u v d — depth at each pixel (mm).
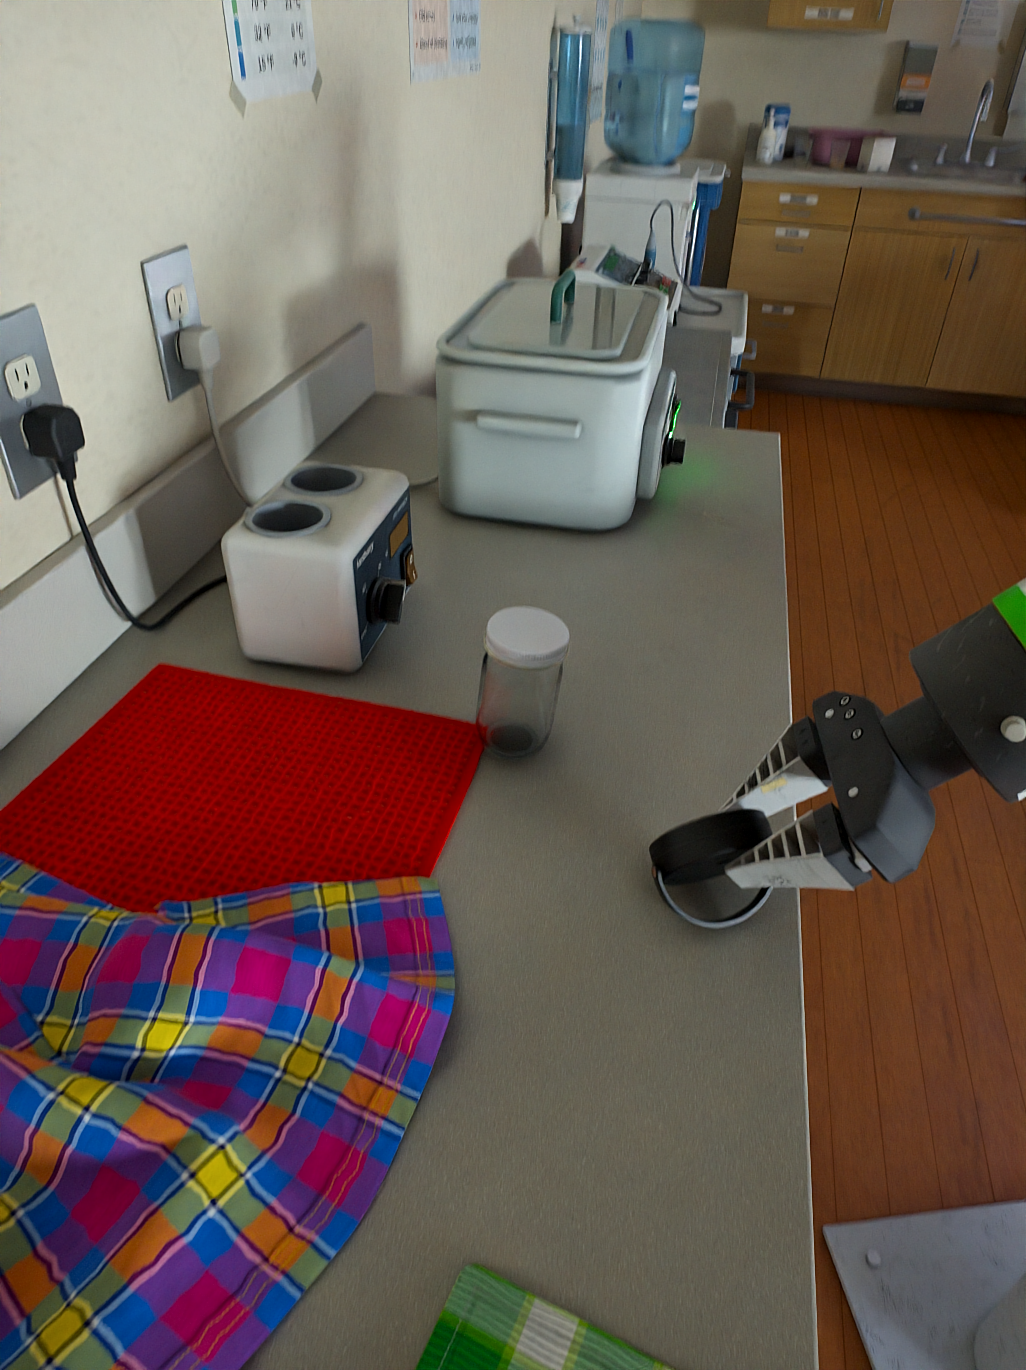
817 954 1655
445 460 1008
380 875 605
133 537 826
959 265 3657
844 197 3608
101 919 544
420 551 976
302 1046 498
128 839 625
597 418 933
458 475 1005
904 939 1687
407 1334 398
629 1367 387
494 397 943
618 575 944
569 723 745
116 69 739
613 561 968
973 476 3441
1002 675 460
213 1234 414
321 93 1100
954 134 3895
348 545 720
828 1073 1468
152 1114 435
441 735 724
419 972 537
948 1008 1570
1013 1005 1578
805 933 1693
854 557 2892
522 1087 491
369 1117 470
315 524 780
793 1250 429
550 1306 405
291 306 1107
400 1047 496
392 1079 487
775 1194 449
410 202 1459
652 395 1078
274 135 1005
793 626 2552
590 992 540
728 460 1199
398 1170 454
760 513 1072
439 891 591
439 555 970
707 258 4386
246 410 1025
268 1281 408
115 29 731
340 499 780
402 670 799
